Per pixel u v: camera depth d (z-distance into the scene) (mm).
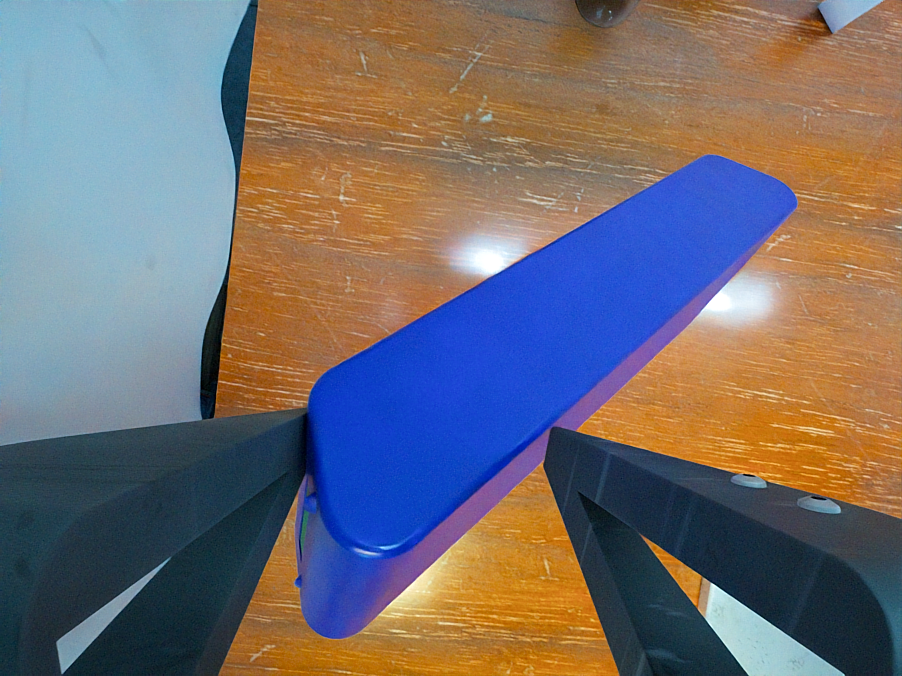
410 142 351
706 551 67
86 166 194
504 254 359
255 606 361
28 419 193
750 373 376
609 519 99
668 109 361
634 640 82
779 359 376
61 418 211
